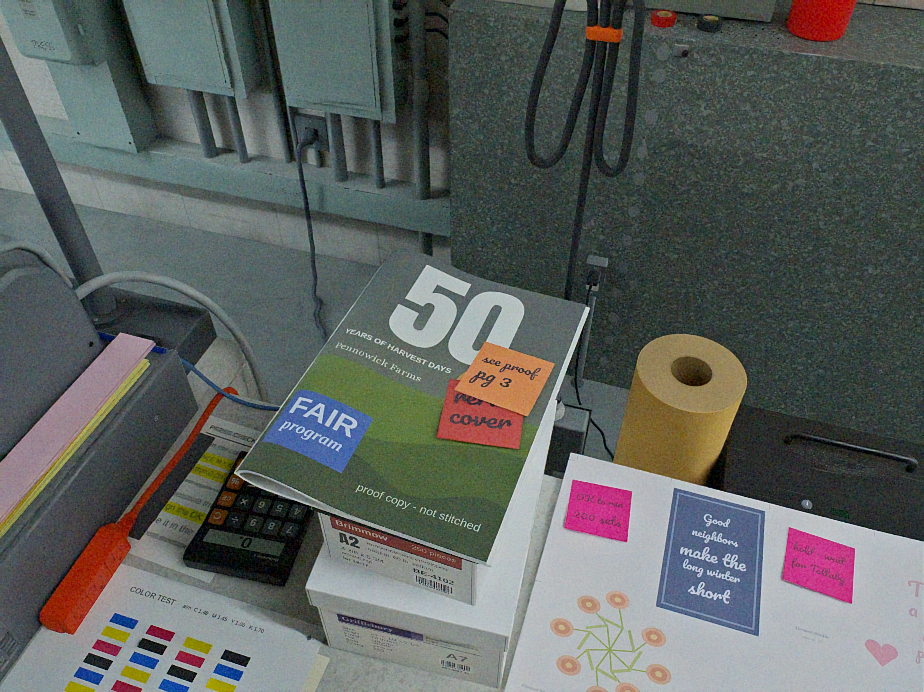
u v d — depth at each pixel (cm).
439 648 76.3
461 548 62.1
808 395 221.5
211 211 293.3
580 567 89.1
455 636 72.5
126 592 87.5
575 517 93.5
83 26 223.0
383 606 71.7
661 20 166.4
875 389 212.4
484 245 220.6
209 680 80.5
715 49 163.5
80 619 84.7
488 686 80.3
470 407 72.4
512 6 175.8
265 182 258.1
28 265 84.4
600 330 229.3
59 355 90.2
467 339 79.0
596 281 206.5
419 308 80.9
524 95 184.6
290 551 89.4
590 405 238.0
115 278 100.2
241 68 226.2
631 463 152.9
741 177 181.7
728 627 84.0
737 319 210.6
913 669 80.7
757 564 89.3
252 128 256.7
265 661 81.9
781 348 212.8
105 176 298.2
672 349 145.1
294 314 267.6
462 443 69.6
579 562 89.5
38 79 271.4
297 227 284.9
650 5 172.2
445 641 74.8
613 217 200.6
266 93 245.1
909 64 154.7
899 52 158.6
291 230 287.0
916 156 165.8
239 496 94.8
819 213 181.8
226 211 290.8
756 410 153.5
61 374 91.2
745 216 188.4
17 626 81.1
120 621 85.1
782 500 138.6
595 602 86.0
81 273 104.4
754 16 167.1
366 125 241.7
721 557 90.0
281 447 67.0
